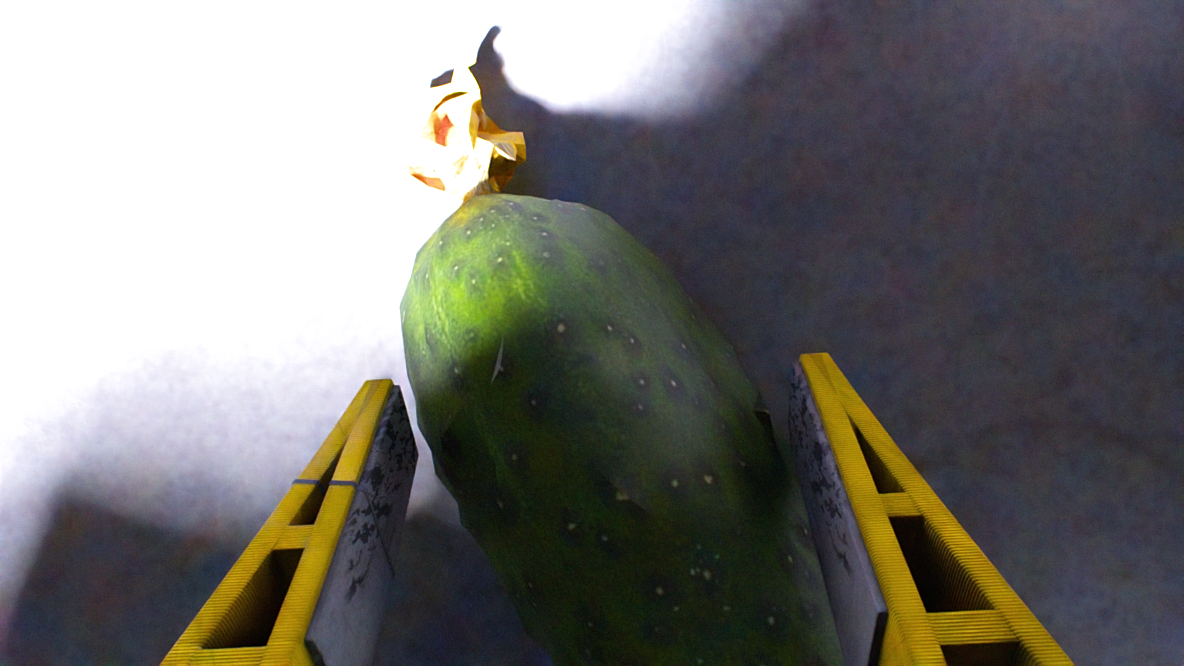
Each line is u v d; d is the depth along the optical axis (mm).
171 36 154
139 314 153
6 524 153
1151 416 153
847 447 101
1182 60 155
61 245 153
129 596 152
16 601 152
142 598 152
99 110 154
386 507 110
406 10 154
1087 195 154
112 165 154
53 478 153
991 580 83
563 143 154
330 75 154
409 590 153
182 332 153
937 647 77
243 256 154
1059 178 154
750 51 154
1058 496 153
